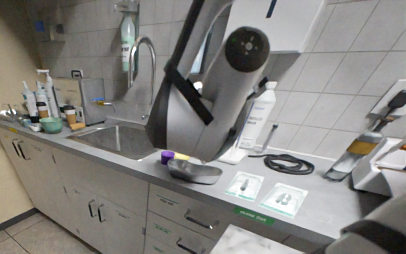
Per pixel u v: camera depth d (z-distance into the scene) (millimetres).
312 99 658
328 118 661
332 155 708
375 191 518
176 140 333
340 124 652
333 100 631
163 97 296
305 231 429
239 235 471
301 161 666
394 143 504
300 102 681
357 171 576
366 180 516
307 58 614
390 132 596
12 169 1590
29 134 999
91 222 1228
